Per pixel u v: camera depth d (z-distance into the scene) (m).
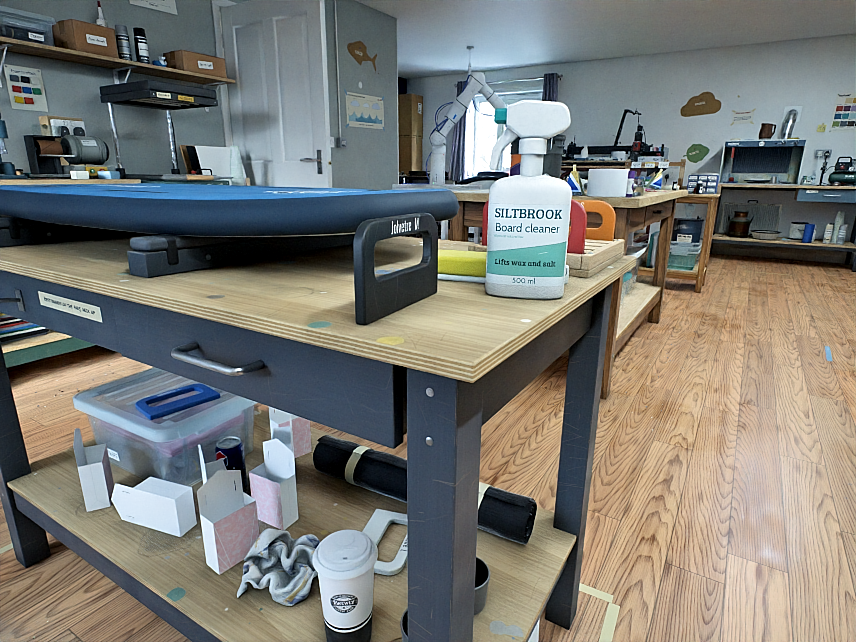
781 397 2.274
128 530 1.036
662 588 1.214
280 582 0.890
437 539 0.503
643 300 2.960
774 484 1.630
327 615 0.755
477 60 6.831
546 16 4.903
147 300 0.623
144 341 0.715
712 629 1.106
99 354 2.717
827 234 5.480
